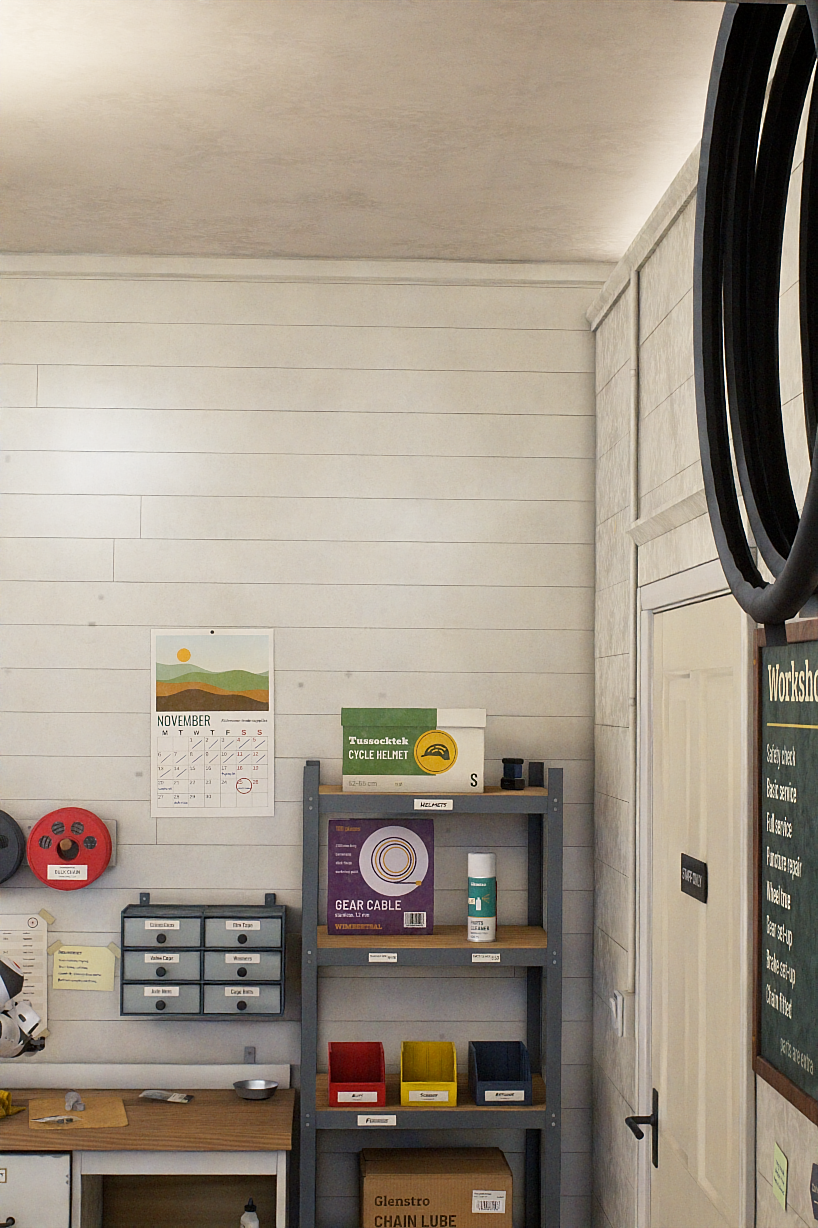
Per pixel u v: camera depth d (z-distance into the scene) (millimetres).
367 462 4721
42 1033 4624
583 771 4713
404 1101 4260
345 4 2987
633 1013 3970
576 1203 4667
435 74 3320
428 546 4719
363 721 4331
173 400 4706
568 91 3407
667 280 3738
